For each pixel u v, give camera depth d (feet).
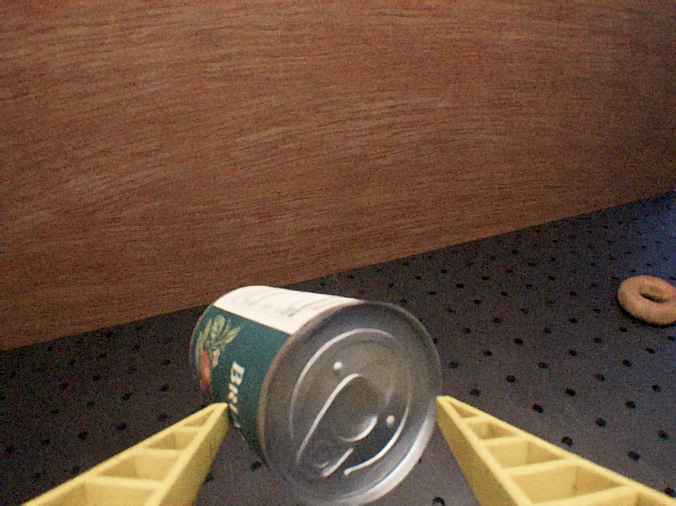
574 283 1.983
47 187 1.525
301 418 0.350
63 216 1.605
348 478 0.380
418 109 1.949
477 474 0.296
